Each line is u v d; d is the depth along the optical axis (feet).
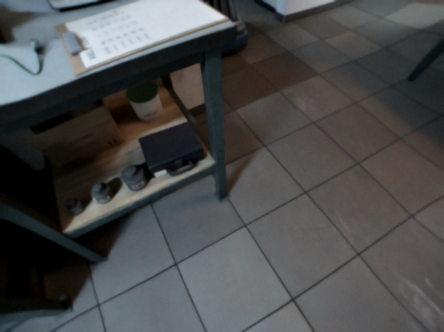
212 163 2.886
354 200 3.616
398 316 2.775
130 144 3.099
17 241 2.919
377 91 4.945
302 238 3.344
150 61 1.440
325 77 5.262
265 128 4.522
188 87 4.225
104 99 3.638
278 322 2.803
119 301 3.016
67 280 3.182
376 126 4.408
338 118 4.562
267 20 6.845
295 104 4.835
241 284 3.063
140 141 2.814
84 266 3.281
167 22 1.570
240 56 5.882
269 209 3.608
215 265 3.207
